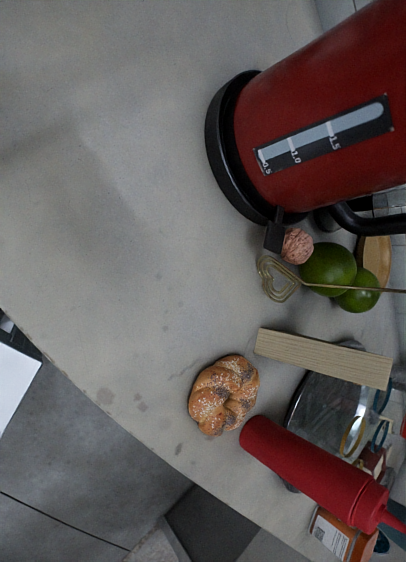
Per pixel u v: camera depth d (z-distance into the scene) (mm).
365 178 185
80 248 198
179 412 266
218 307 280
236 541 1041
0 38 147
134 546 1215
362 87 141
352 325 462
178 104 229
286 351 290
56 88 171
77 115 183
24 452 893
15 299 175
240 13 255
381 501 192
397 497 881
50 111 171
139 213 222
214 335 281
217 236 270
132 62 199
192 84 234
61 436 974
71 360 202
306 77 166
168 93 222
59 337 196
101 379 218
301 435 403
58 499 976
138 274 228
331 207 286
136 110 208
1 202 163
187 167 242
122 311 223
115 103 197
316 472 230
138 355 235
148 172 222
